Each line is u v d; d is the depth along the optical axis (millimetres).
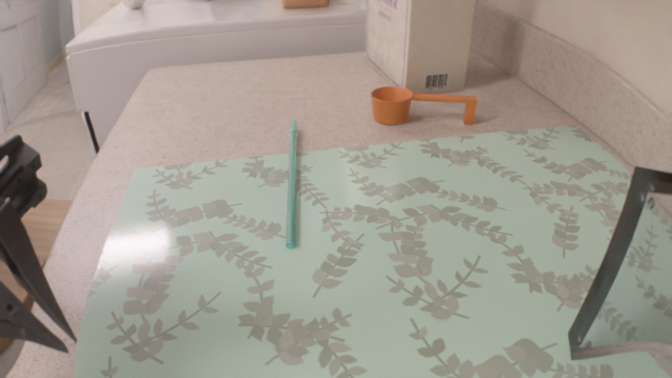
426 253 335
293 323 281
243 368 254
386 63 661
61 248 351
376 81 676
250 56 843
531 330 269
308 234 358
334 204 393
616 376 220
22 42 3008
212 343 269
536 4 616
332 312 288
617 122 457
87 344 263
